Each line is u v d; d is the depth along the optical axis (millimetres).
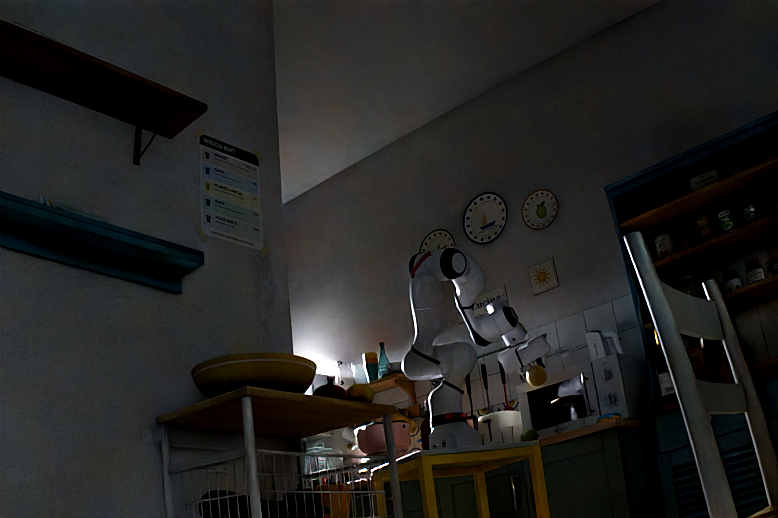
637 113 3232
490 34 3435
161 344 1580
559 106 3543
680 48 3127
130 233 1487
